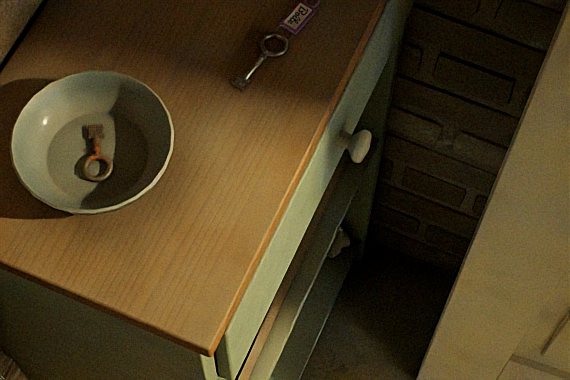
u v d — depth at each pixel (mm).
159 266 822
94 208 822
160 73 895
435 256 1768
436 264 1794
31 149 846
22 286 875
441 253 1748
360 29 915
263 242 833
